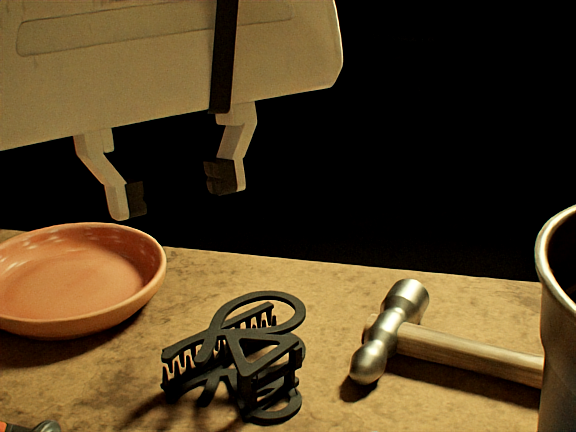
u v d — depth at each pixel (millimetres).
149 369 480
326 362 487
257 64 365
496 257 2499
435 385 462
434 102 4221
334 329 523
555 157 3401
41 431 388
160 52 337
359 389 461
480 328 521
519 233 2665
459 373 473
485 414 435
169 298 562
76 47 318
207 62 350
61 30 313
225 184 376
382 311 511
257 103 4203
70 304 535
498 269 2422
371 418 435
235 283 583
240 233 2682
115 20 325
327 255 2524
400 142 3578
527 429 421
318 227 2722
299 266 607
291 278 589
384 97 4310
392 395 454
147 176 3198
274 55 369
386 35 3830
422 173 3206
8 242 590
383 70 4253
